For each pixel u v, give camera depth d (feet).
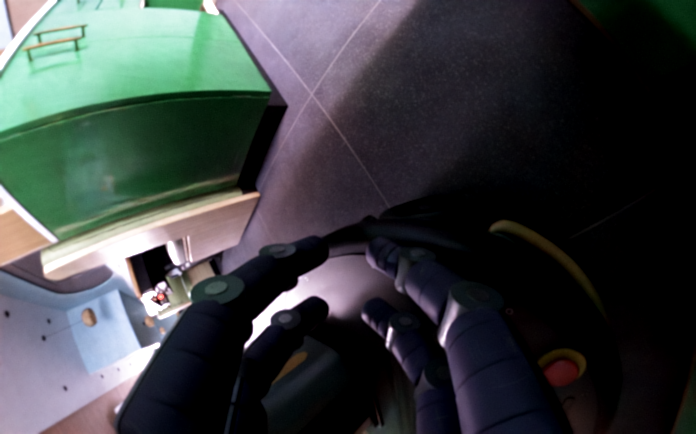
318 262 0.390
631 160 0.431
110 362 7.607
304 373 0.824
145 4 1.437
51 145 0.553
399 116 1.301
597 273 0.673
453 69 0.958
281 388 0.748
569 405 0.289
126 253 1.800
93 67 0.662
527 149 0.845
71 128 0.615
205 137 1.579
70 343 5.873
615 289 0.585
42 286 4.014
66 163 0.725
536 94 0.708
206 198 2.391
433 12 0.863
